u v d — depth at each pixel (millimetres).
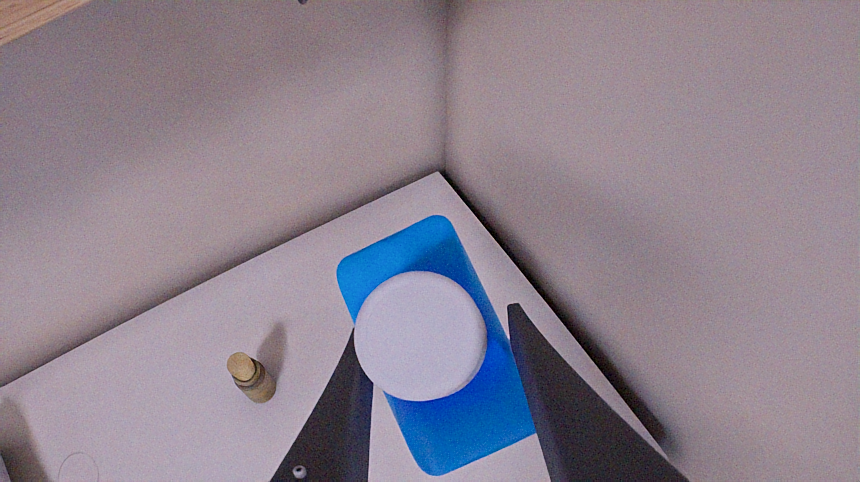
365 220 655
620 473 86
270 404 520
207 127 474
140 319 576
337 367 134
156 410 512
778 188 272
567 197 491
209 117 467
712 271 355
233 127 491
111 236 494
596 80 380
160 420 505
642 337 475
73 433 489
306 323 574
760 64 247
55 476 458
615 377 554
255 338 564
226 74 444
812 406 302
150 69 396
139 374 535
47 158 389
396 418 156
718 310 364
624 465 88
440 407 152
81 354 546
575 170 460
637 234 419
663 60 312
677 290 401
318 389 530
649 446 91
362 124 585
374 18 488
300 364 546
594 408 104
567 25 379
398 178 691
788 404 324
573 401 107
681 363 433
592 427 99
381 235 641
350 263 174
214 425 505
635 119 362
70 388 520
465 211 660
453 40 545
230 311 583
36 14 118
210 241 585
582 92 402
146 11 357
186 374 537
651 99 339
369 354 129
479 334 127
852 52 195
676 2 279
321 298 592
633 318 476
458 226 647
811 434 310
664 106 331
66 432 489
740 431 387
